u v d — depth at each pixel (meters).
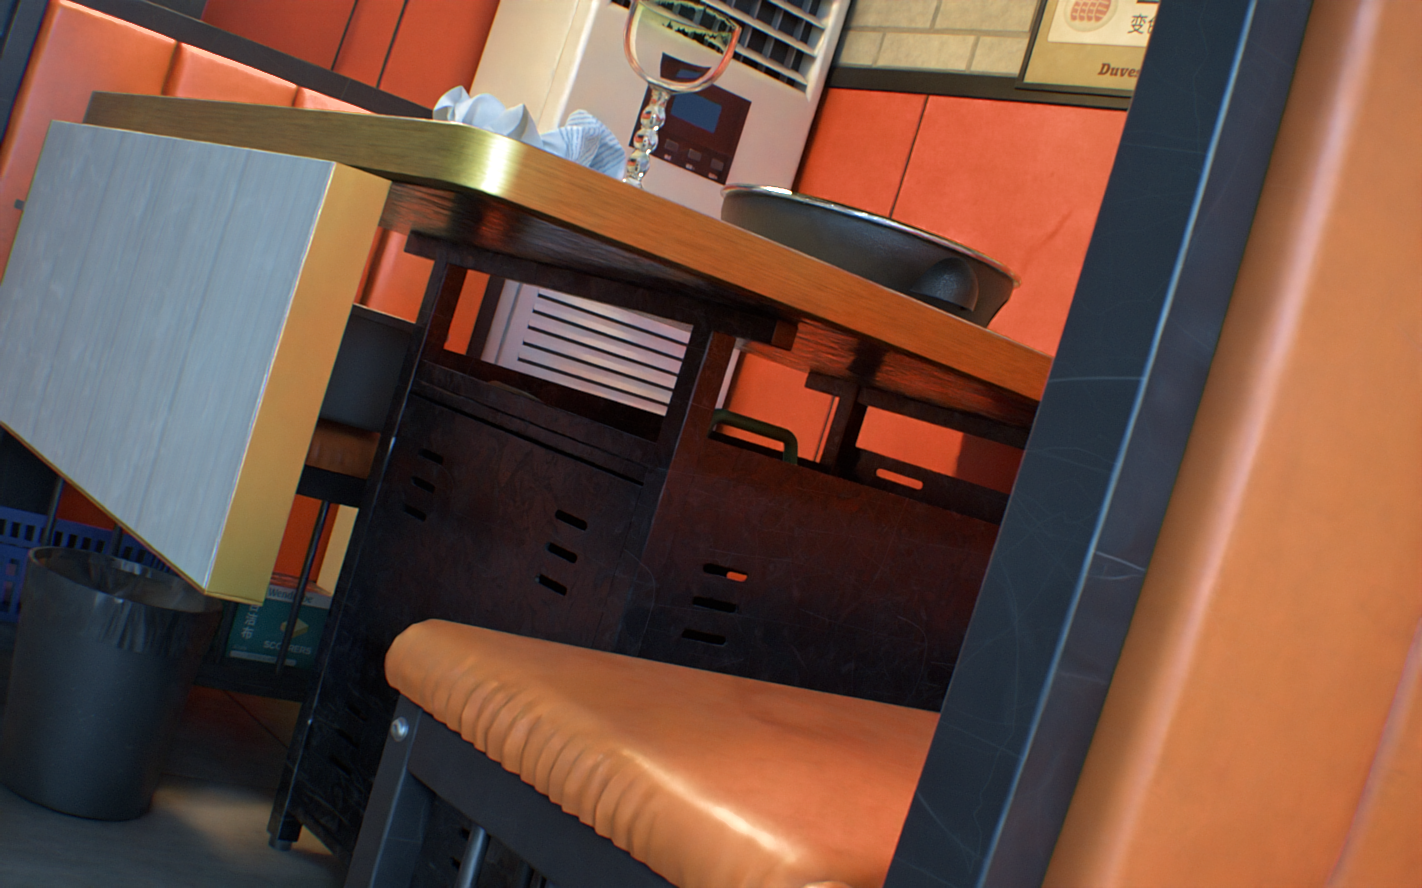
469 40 3.052
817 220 1.754
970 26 2.887
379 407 2.189
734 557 1.550
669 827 0.807
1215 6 0.662
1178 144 0.662
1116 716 0.675
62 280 1.531
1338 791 0.737
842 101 3.100
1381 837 0.785
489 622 1.641
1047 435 0.682
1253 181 0.669
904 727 1.126
